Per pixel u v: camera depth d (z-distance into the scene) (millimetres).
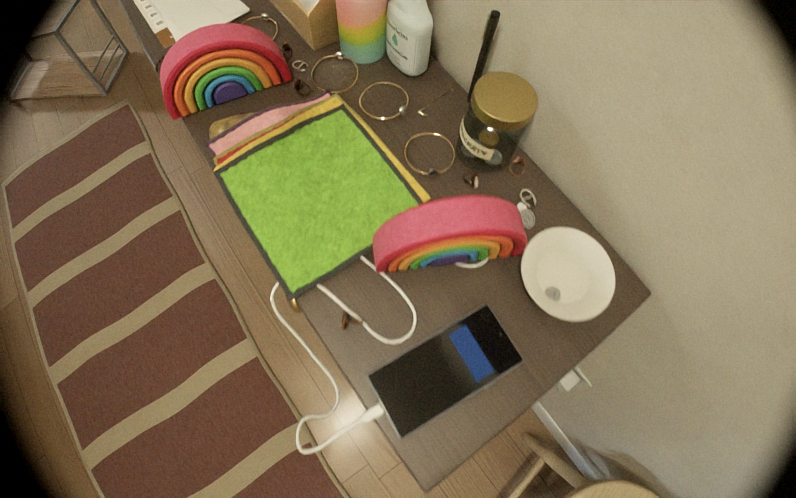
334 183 450
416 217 354
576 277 426
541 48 387
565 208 464
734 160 281
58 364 1081
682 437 553
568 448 1054
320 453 1058
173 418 1063
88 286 1176
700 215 338
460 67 520
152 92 1458
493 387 389
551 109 427
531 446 1019
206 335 1150
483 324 402
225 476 1021
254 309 1192
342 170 457
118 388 1078
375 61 525
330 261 419
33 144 1354
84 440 1014
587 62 350
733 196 299
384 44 512
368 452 1073
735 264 330
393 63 522
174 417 1064
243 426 1070
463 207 348
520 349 404
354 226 431
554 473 1076
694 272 379
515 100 390
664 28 270
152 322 1153
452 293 420
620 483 664
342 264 420
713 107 273
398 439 368
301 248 421
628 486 662
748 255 313
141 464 1011
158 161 1346
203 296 1188
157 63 511
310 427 1086
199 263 1223
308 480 1031
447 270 429
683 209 351
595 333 414
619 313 423
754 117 249
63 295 1158
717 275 355
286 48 522
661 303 448
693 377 464
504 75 401
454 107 507
